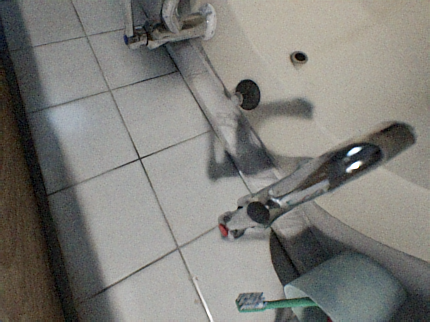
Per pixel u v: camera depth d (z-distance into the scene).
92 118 0.309
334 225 0.236
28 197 0.243
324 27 0.249
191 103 0.345
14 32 0.353
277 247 0.273
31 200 0.247
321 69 0.231
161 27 0.257
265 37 0.243
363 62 0.230
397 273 0.191
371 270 0.198
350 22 0.241
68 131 0.296
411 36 0.207
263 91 0.247
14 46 0.341
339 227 0.231
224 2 0.253
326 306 0.178
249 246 0.269
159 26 0.256
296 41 0.245
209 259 0.256
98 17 0.395
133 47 0.262
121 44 0.376
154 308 0.229
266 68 0.232
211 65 0.344
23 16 0.370
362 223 0.194
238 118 0.322
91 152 0.289
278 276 0.259
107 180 0.277
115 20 0.398
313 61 0.235
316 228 0.263
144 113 0.325
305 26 0.251
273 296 0.250
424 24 0.198
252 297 0.186
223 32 0.273
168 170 0.294
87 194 0.266
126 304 0.227
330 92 0.218
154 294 0.234
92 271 0.234
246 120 0.313
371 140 0.107
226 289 0.246
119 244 0.249
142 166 0.291
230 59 0.280
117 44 0.374
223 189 0.294
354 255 0.217
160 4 0.222
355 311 0.174
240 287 0.249
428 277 0.169
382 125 0.114
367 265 0.202
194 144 0.316
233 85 0.296
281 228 0.264
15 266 0.177
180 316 0.229
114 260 0.242
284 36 0.246
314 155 0.215
